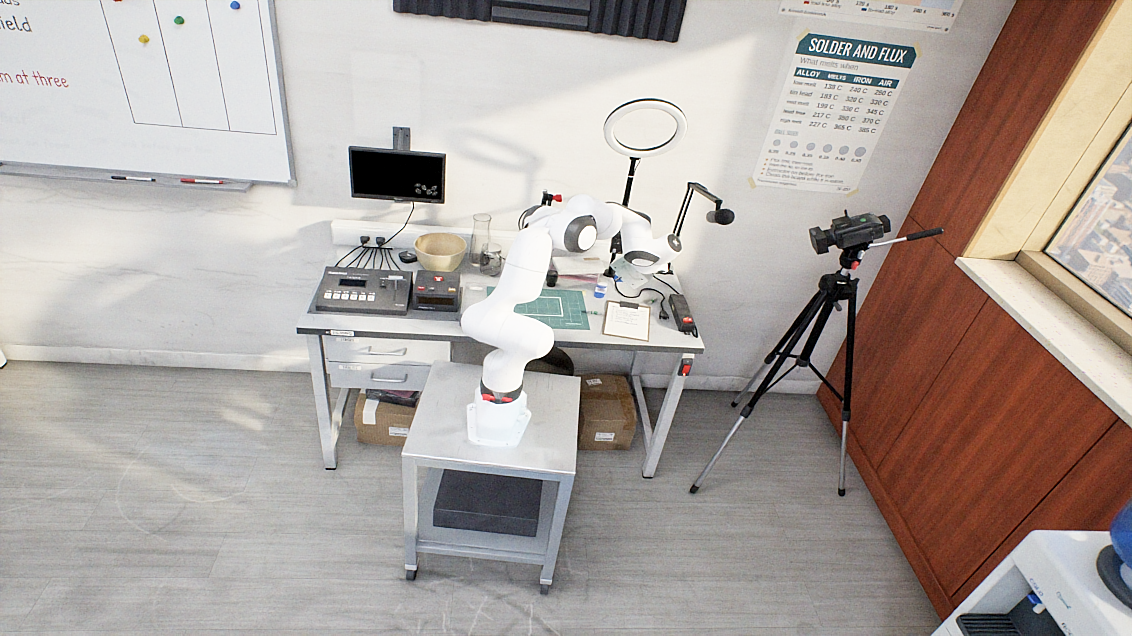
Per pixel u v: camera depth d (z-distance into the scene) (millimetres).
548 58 2230
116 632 1981
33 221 2473
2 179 2364
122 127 2259
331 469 2572
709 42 2231
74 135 2265
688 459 2852
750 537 2550
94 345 2853
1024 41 2162
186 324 2816
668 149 2240
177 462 2516
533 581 2287
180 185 2327
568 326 2279
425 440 1891
